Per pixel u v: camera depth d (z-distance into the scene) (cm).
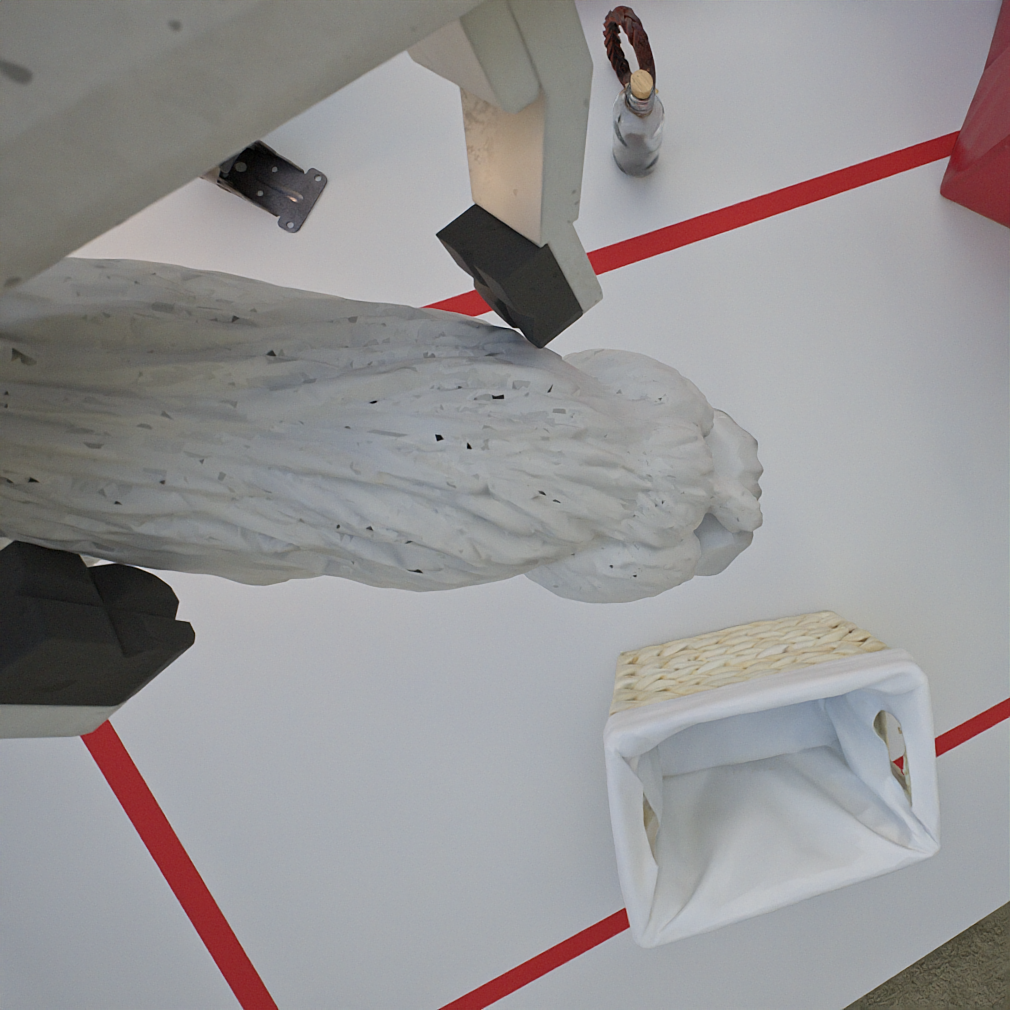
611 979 49.1
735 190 48.1
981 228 53.5
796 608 51.2
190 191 39.5
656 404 11.6
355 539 7.8
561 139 6.8
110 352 6.2
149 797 40.7
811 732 49.8
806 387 50.4
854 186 50.4
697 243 47.6
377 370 7.6
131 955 41.0
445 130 42.9
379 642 43.6
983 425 54.6
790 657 41.9
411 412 7.6
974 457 54.6
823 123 49.5
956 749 55.8
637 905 34.4
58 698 6.3
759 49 47.9
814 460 50.9
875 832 39.8
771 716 49.8
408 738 44.4
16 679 5.9
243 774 42.0
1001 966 71.2
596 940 48.6
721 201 47.8
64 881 39.9
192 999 42.0
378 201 42.1
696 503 12.0
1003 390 54.9
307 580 42.3
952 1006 69.0
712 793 45.3
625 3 45.3
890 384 52.2
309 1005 43.8
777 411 49.9
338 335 7.6
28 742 39.0
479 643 45.3
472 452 8.0
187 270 7.5
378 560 8.0
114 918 40.7
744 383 49.1
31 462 6.0
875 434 52.1
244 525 7.1
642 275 46.7
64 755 39.5
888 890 54.8
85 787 39.9
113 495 6.3
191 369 6.4
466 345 8.6
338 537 7.7
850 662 38.8
